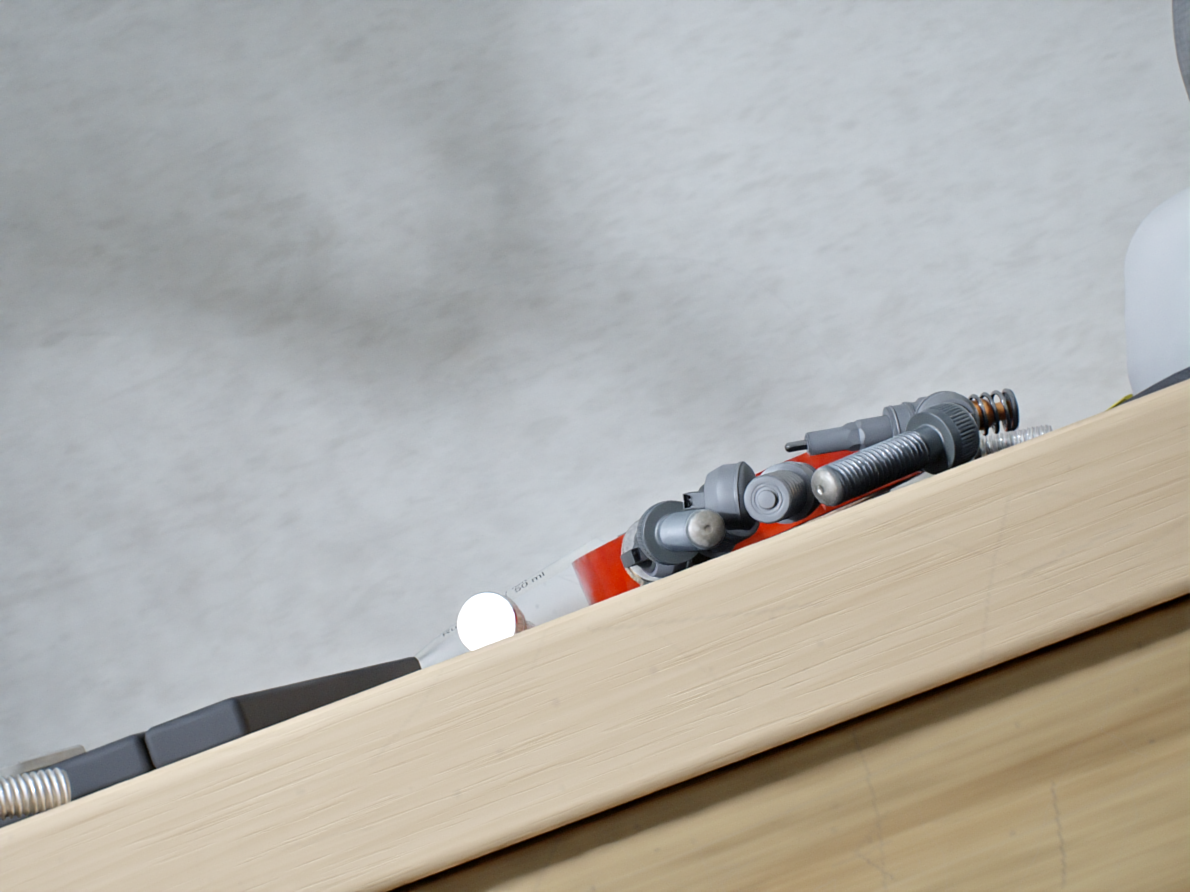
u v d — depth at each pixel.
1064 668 0.389
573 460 0.861
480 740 0.384
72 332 0.880
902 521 0.380
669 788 0.402
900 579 0.380
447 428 0.866
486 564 0.863
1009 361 0.850
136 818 0.389
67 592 0.875
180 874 0.388
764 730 0.380
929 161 0.855
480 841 0.384
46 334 0.880
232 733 0.478
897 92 0.857
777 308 0.858
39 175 0.883
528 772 0.383
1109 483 0.377
